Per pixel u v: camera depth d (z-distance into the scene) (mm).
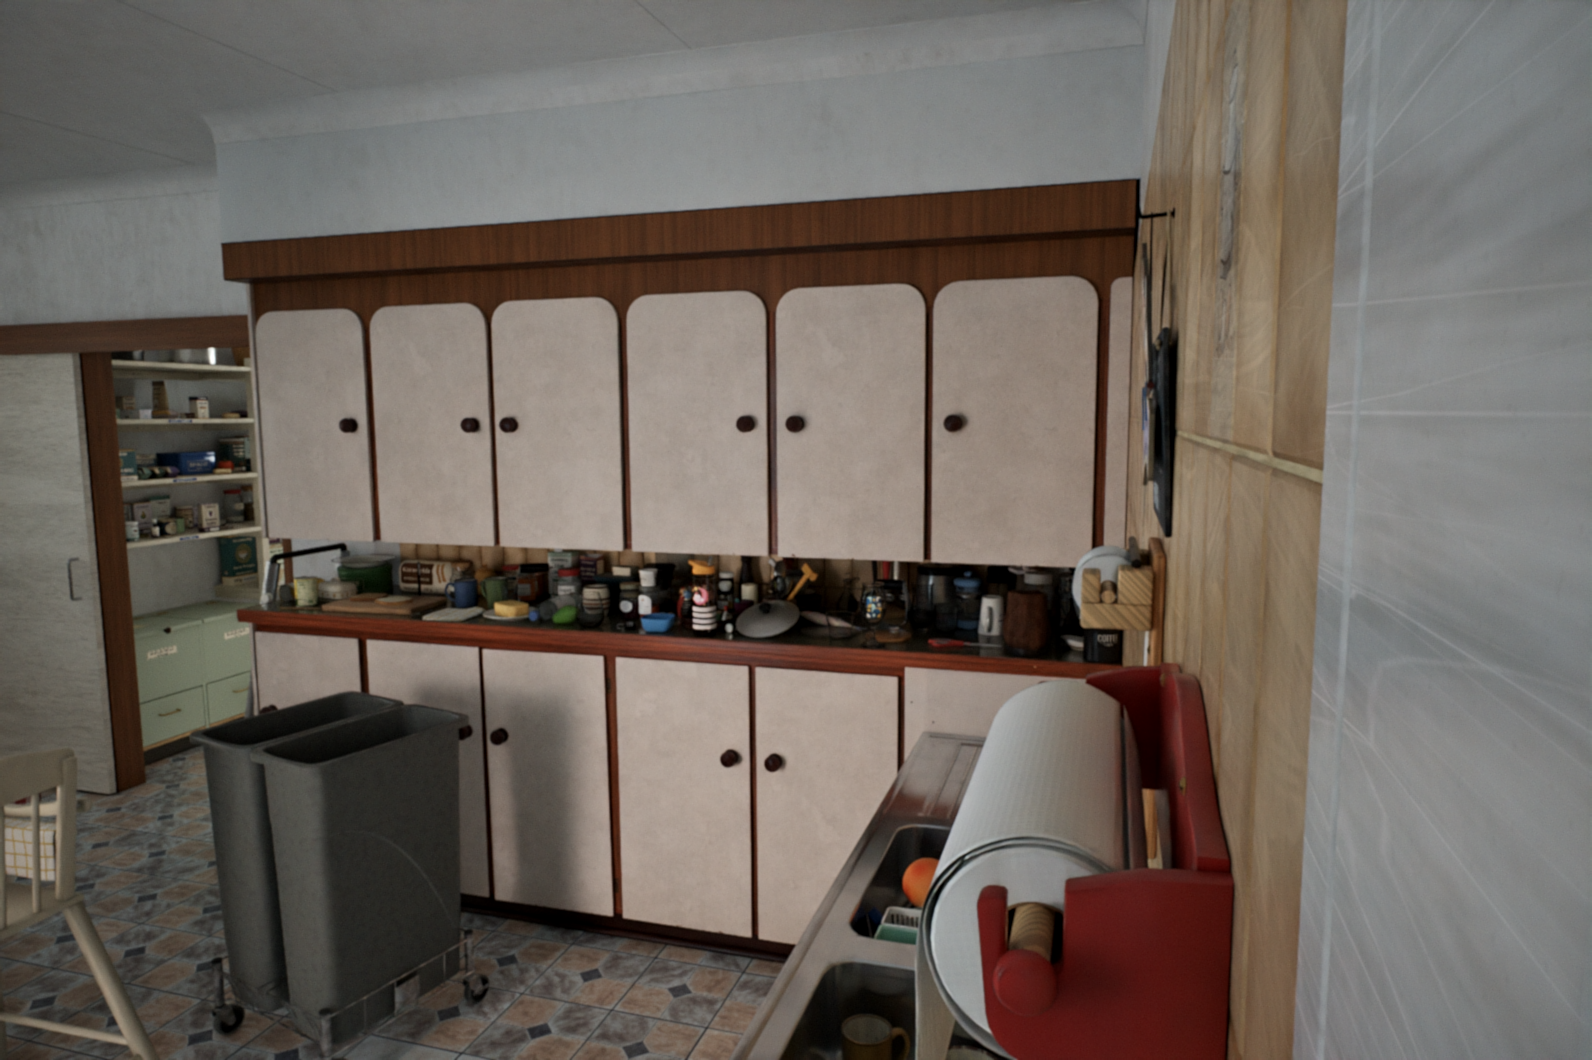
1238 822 351
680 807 3214
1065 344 2801
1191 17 713
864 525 3026
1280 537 283
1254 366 344
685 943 3311
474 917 3517
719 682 3126
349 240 3339
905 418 2955
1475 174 76
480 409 3371
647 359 3174
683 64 2905
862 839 2193
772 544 3142
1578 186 59
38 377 4511
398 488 3501
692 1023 2897
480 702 3394
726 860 3187
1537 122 65
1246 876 328
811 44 2777
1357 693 107
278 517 3667
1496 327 71
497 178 3161
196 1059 2749
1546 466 62
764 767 3113
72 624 4616
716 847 3192
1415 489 88
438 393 3412
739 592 3619
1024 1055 384
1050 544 2872
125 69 2975
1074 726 562
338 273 3367
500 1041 2819
